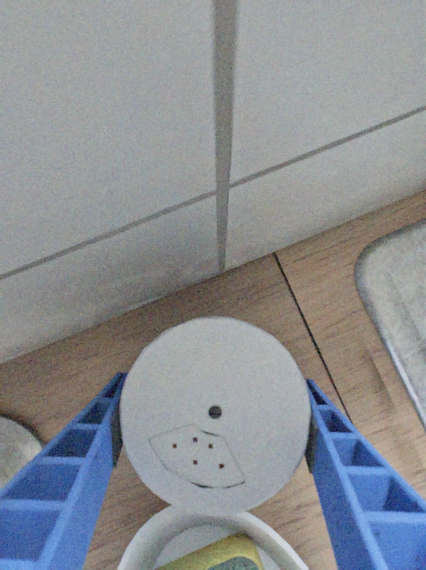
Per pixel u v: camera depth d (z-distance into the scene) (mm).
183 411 114
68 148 65
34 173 68
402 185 186
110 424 109
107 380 205
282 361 115
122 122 64
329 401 121
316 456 111
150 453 112
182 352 116
